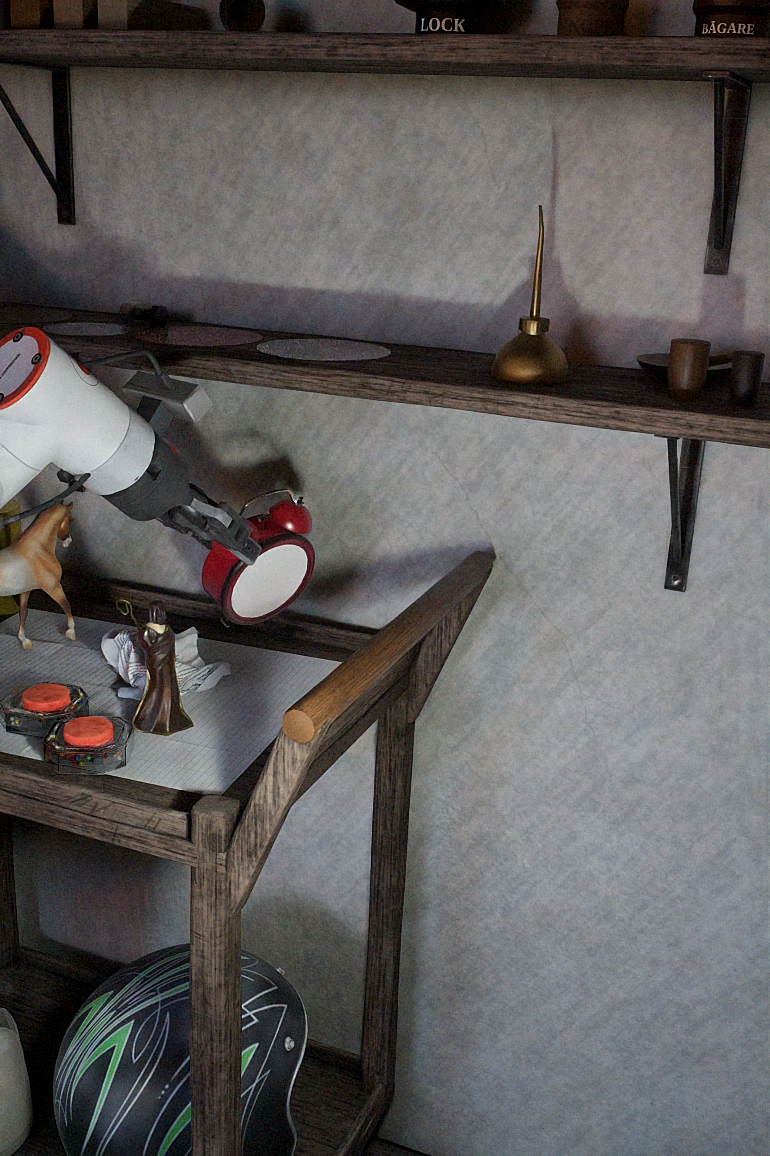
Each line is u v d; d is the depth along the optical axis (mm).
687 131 1148
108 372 1467
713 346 1195
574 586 1321
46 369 965
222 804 993
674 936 1397
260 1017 1309
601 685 1342
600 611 1318
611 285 1215
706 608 1272
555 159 1200
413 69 1145
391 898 1432
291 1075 1323
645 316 1211
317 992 1622
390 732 1367
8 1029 1504
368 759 1486
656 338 1213
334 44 1078
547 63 1020
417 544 1377
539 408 1072
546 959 1471
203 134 1333
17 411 969
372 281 1308
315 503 1412
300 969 1622
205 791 1071
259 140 1311
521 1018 1510
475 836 1459
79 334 1267
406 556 1387
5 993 1677
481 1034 1540
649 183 1174
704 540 1253
